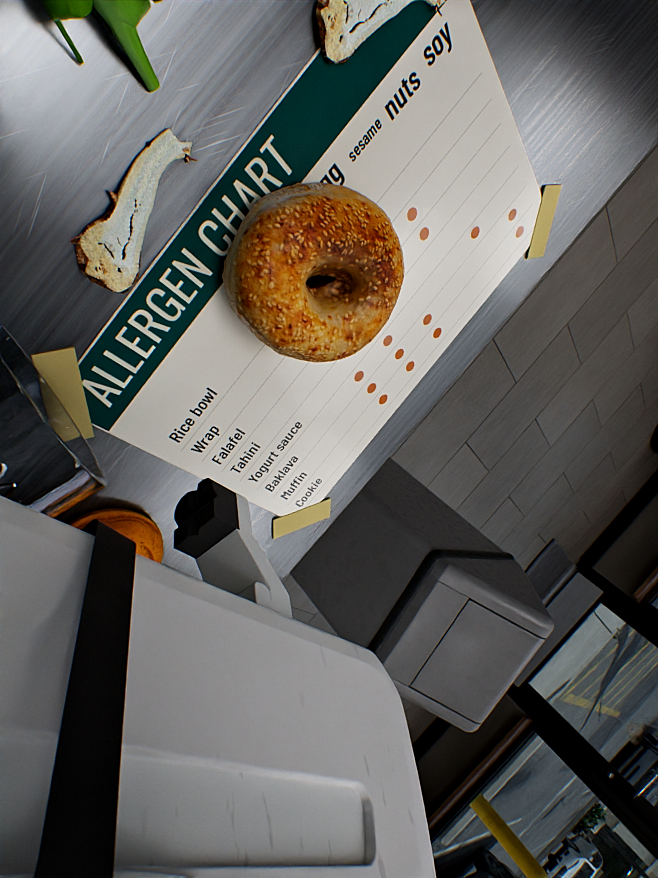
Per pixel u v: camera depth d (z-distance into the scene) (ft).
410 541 4.085
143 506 1.026
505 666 3.933
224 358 0.955
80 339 0.804
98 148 0.691
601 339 7.725
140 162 0.718
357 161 0.900
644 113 1.240
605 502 11.337
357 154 0.894
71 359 0.807
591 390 8.362
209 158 0.773
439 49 0.876
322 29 0.749
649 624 11.240
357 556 4.427
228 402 1.008
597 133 1.188
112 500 0.981
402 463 6.576
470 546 4.440
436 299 1.171
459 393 6.489
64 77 0.634
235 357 0.966
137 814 0.263
